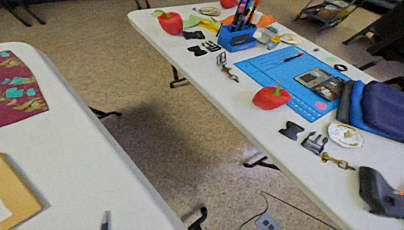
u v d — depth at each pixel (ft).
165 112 3.161
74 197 0.722
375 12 7.988
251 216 2.343
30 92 0.978
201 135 2.978
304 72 1.450
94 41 4.091
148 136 2.837
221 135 3.030
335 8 5.330
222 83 1.249
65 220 0.674
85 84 3.300
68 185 0.745
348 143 1.034
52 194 0.718
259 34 1.738
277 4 6.984
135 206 0.732
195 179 2.532
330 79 1.440
